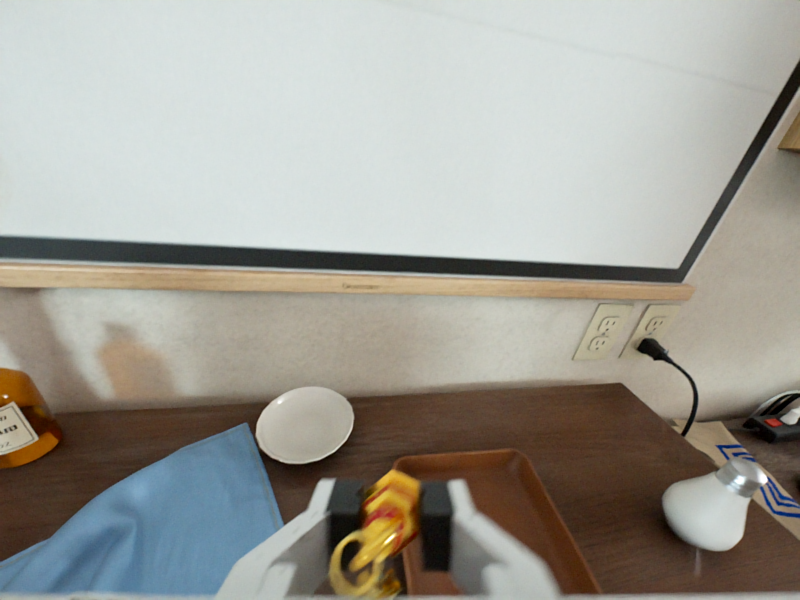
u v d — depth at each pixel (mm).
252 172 284
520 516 313
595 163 343
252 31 237
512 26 266
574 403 477
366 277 351
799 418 657
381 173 305
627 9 276
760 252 485
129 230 287
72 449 321
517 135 312
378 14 246
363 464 346
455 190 328
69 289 317
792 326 605
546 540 294
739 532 275
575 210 367
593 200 365
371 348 431
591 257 406
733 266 489
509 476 350
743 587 282
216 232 303
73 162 255
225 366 400
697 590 276
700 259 467
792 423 652
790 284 539
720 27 298
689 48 302
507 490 335
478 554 76
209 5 225
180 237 299
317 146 283
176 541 262
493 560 72
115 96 240
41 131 241
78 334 342
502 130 307
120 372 375
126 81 237
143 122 251
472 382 505
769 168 410
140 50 230
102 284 299
